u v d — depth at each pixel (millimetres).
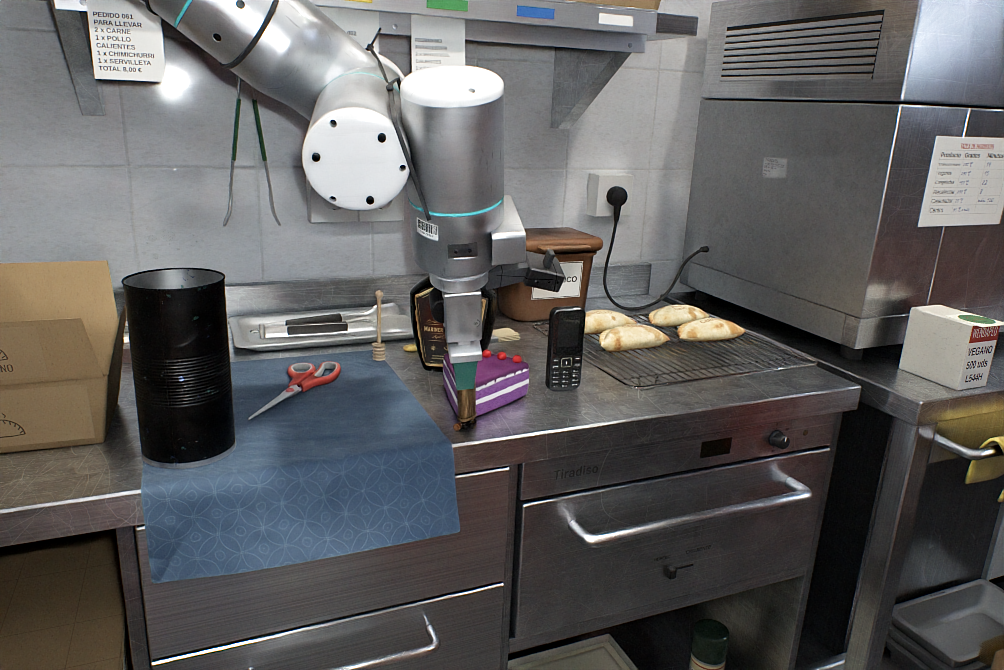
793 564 1219
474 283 793
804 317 1313
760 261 1402
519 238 750
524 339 1299
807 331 1309
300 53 727
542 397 1045
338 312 1354
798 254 1314
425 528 861
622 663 1553
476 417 970
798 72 1280
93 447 847
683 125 1588
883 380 1169
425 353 1115
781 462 1138
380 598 914
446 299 796
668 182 1614
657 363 1128
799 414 1105
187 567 781
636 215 1606
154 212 1239
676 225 1654
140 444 859
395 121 663
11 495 741
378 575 904
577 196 1538
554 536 1005
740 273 1455
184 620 822
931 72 1111
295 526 811
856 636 1244
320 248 1363
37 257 1192
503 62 1397
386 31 1028
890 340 1246
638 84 1519
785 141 1321
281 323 1257
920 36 1083
